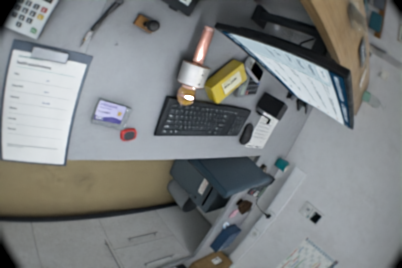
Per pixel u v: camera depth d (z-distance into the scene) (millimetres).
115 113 546
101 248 1310
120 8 400
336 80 305
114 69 482
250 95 881
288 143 1547
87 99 473
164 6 467
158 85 596
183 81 577
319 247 1383
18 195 1022
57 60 358
